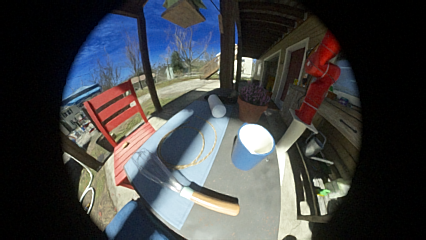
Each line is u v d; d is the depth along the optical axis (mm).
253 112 261
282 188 391
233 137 254
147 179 128
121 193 270
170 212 80
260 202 92
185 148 220
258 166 165
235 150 154
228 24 305
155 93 1378
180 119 343
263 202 90
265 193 105
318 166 250
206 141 242
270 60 2754
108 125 261
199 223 70
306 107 239
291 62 1034
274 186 111
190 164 170
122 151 300
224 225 66
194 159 192
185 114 377
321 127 388
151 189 110
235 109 414
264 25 721
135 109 462
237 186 133
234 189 128
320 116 354
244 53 3848
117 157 254
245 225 59
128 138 403
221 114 336
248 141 197
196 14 157
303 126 283
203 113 379
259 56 3720
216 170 169
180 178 148
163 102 2301
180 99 2270
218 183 143
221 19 262
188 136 259
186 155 201
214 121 325
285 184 409
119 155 270
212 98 374
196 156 200
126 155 287
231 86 727
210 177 155
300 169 456
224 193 123
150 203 83
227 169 170
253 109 244
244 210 86
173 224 60
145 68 912
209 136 259
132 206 86
